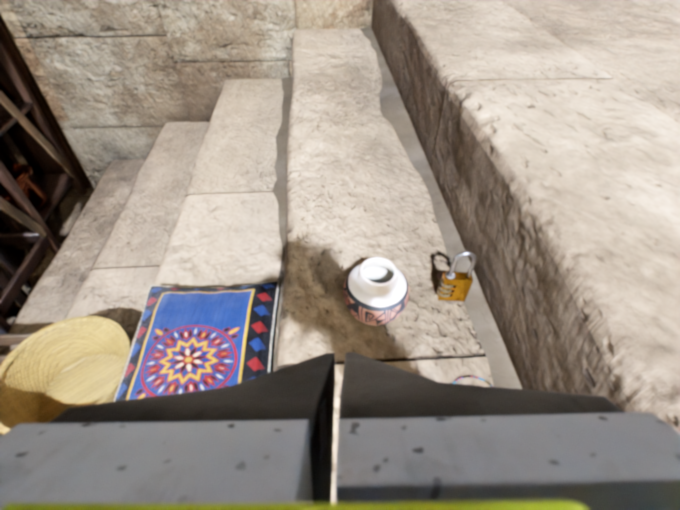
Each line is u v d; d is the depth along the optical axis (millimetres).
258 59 1574
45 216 1678
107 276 1098
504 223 507
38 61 1538
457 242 655
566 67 732
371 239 665
